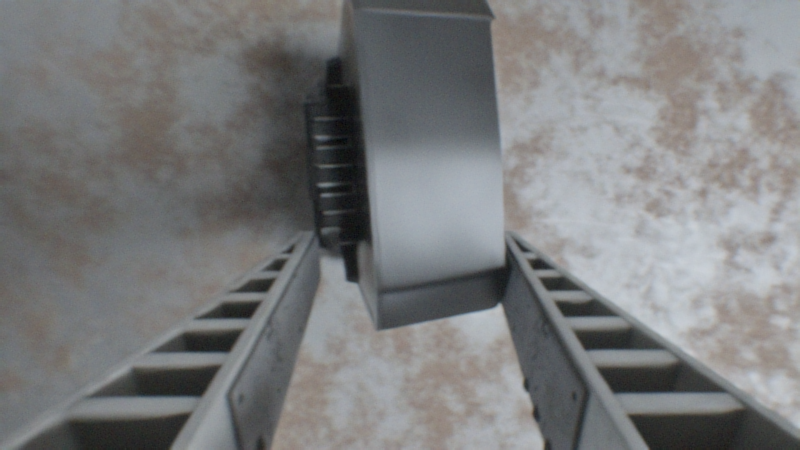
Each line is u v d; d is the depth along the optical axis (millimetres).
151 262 202
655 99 202
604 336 80
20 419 205
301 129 199
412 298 102
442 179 97
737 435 62
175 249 201
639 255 207
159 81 196
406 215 96
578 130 202
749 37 201
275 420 84
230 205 201
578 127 202
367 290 121
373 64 93
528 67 199
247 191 200
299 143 199
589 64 200
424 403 210
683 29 200
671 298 209
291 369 95
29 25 193
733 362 212
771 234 208
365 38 93
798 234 208
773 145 205
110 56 194
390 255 97
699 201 206
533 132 202
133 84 196
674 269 208
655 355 70
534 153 202
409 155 95
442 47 96
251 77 197
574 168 203
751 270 209
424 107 95
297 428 209
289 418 209
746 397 61
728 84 202
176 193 200
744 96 203
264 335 78
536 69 199
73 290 202
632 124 202
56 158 197
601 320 80
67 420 59
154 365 68
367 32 93
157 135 197
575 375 67
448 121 96
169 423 60
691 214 206
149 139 197
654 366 70
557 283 99
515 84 200
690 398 61
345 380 208
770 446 57
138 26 194
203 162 199
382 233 96
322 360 207
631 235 206
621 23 199
